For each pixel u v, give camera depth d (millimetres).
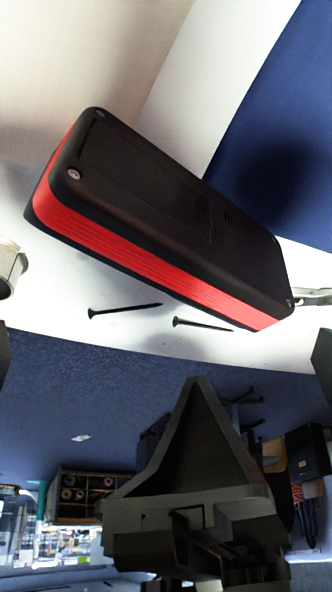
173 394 2407
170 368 2074
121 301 218
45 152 133
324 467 3249
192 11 104
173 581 123
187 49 114
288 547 179
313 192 172
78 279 197
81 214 98
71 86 115
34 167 137
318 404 3079
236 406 2549
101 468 4416
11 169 136
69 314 221
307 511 3679
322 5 106
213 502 97
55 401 2314
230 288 134
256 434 3625
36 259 179
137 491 112
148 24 104
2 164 132
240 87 128
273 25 112
